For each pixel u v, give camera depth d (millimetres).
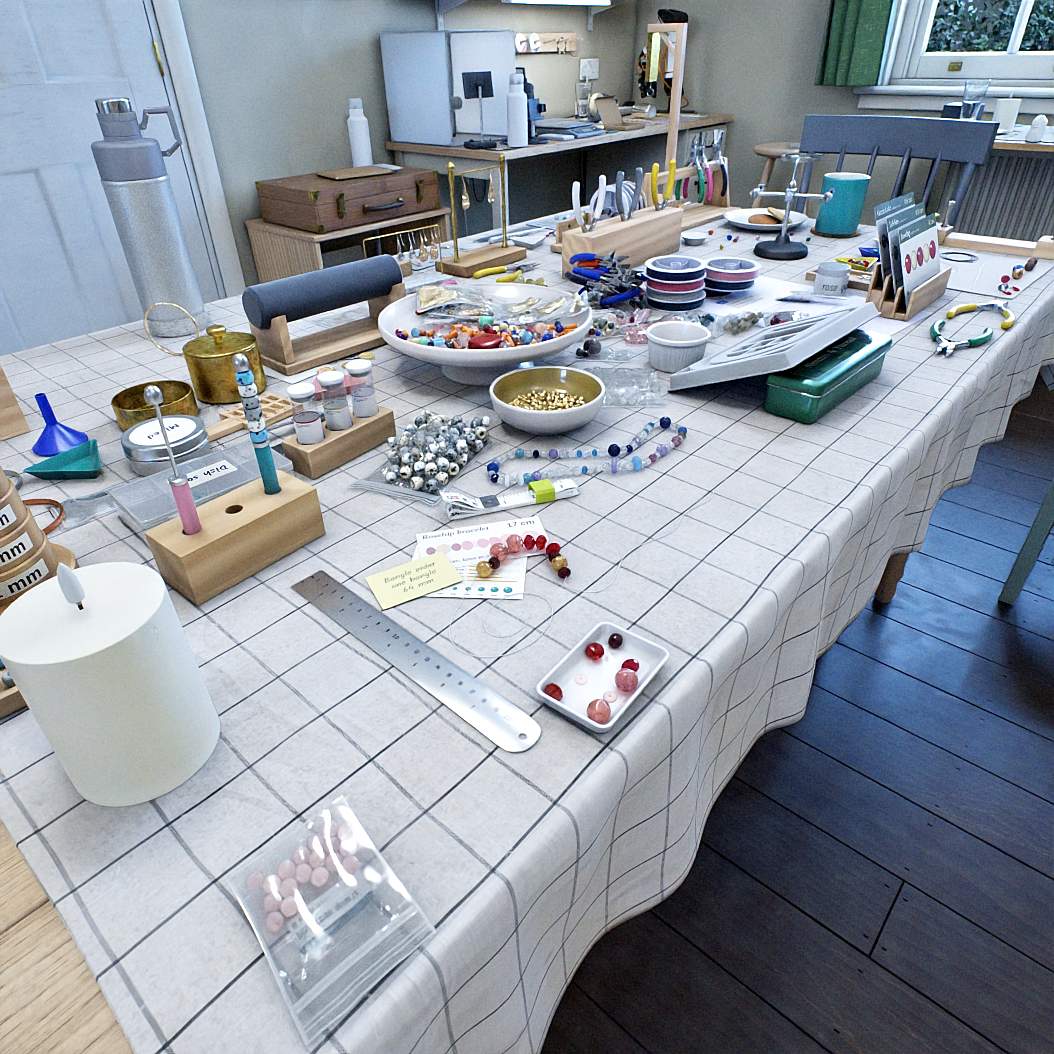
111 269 2314
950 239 1261
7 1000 290
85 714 325
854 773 1244
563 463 645
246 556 507
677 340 847
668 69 3460
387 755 384
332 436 637
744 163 3649
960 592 1638
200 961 299
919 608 1596
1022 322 929
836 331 725
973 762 1257
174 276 915
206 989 290
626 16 3634
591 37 3506
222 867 333
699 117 3337
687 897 1070
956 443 855
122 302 2373
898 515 715
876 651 1487
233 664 443
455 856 335
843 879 1088
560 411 648
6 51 1926
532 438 687
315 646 455
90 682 317
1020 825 1156
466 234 3333
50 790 370
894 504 680
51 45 2001
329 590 499
